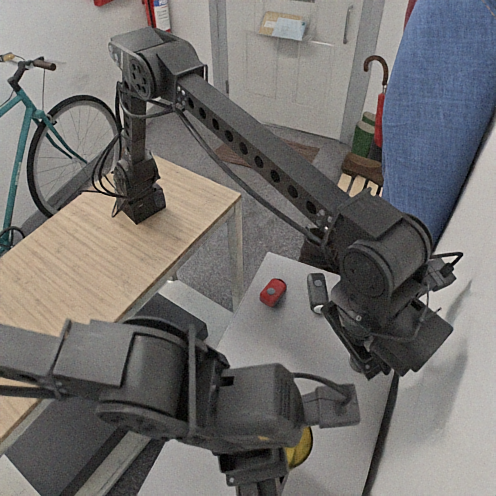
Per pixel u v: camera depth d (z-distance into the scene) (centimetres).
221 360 31.4
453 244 58.0
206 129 269.4
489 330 33.3
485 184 49.2
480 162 55.0
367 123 210.3
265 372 28.5
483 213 46.6
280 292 69.1
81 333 26.5
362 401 59.2
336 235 37.2
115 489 123.8
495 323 32.4
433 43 50.6
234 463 37.9
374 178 154.8
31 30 161.5
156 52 48.0
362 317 39.3
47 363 25.5
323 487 50.8
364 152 215.6
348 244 36.4
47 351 26.1
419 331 35.2
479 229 46.4
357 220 34.2
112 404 24.1
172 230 95.3
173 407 26.1
